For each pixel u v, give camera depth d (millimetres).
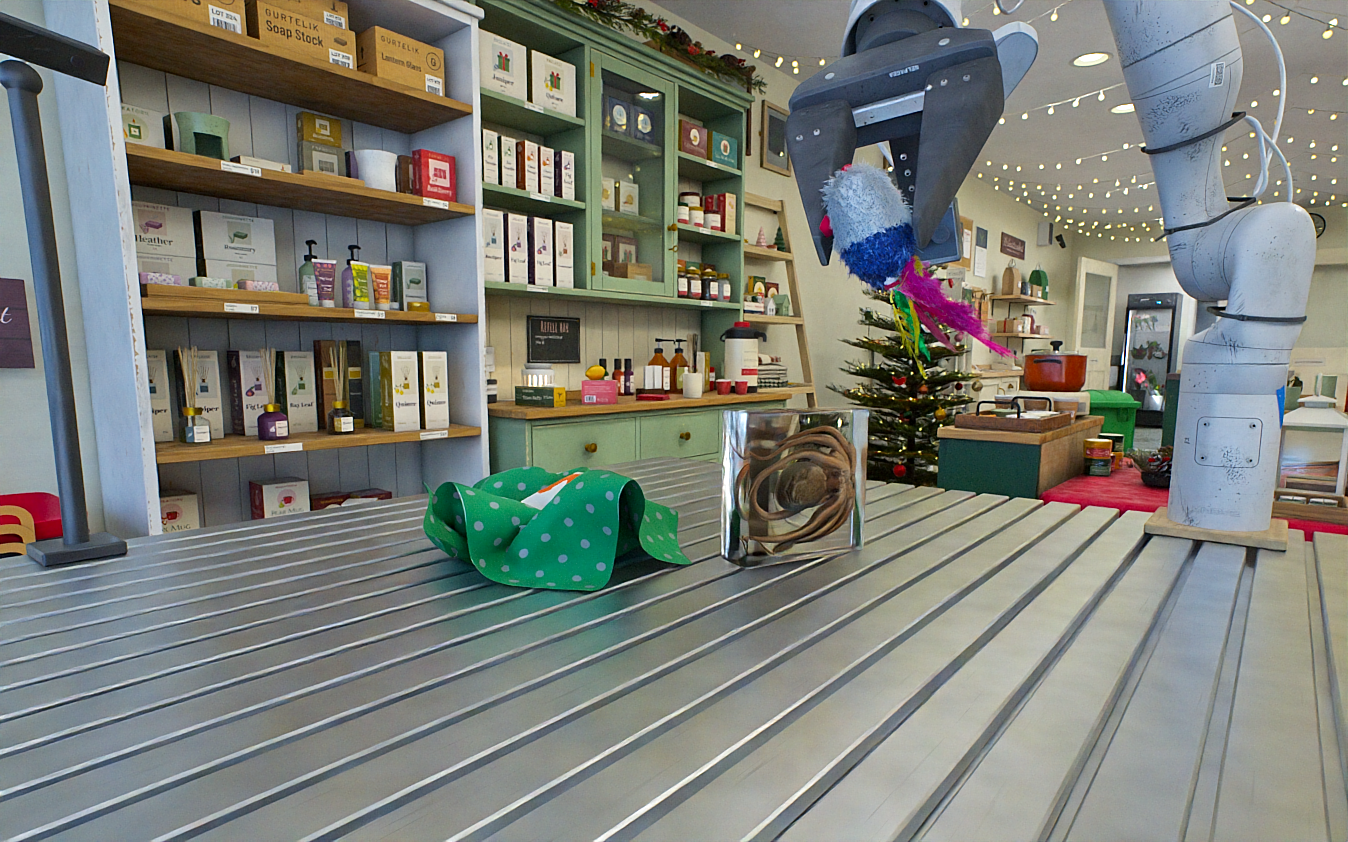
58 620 528
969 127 372
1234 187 6345
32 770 341
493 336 2580
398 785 330
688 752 361
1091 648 492
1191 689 432
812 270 4211
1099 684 438
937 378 3849
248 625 523
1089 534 808
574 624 531
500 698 420
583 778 349
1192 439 797
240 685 427
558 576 631
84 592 594
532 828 301
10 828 301
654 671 456
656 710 404
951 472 1734
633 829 310
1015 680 443
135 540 750
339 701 409
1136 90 754
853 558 710
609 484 622
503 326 2608
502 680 438
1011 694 426
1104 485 1669
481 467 2207
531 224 2430
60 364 668
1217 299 806
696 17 3193
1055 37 3373
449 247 2202
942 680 464
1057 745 368
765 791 329
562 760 352
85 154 1570
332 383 2084
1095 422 2017
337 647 484
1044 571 668
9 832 299
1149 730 384
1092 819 310
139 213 1712
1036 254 7512
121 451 1634
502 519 633
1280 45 3490
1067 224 8132
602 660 469
